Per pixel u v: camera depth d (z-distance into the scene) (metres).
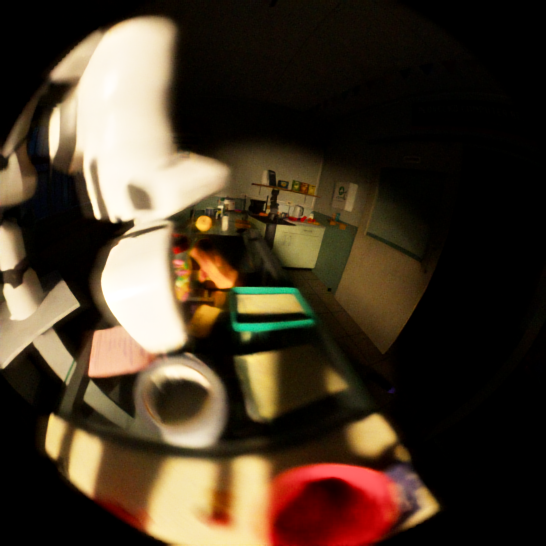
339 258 2.262
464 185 1.934
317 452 0.130
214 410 0.139
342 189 2.002
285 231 2.463
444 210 0.857
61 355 0.220
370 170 1.646
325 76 1.080
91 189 0.075
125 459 0.060
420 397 0.870
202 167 0.107
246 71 1.162
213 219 1.004
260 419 0.168
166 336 0.109
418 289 1.106
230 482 0.084
